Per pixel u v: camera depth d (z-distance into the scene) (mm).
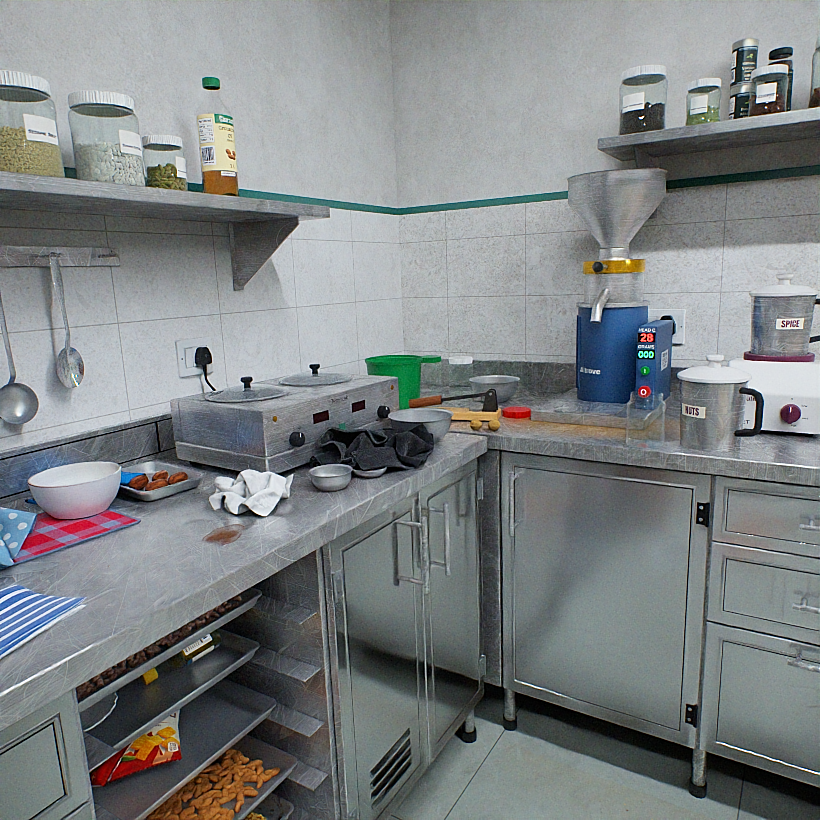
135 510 1181
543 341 2192
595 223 1752
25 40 1254
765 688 1428
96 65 1378
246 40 1722
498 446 1639
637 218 1719
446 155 2251
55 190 1060
